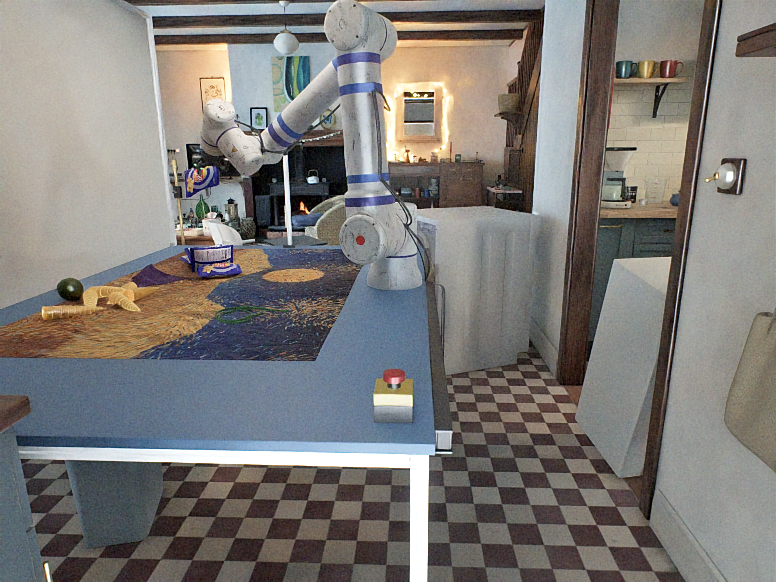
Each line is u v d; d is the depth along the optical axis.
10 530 0.741
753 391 1.116
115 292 1.629
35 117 1.746
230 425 0.902
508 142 7.841
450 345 2.932
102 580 1.550
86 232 2.020
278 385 1.058
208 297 1.719
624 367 1.941
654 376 1.799
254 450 0.858
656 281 1.805
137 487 1.657
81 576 1.566
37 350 1.257
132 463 1.628
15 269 1.664
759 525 1.231
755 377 1.112
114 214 2.206
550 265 3.090
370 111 1.544
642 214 2.830
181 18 5.957
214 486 1.988
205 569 1.589
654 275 1.850
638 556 1.628
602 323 2.068
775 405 1.032
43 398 1.009
